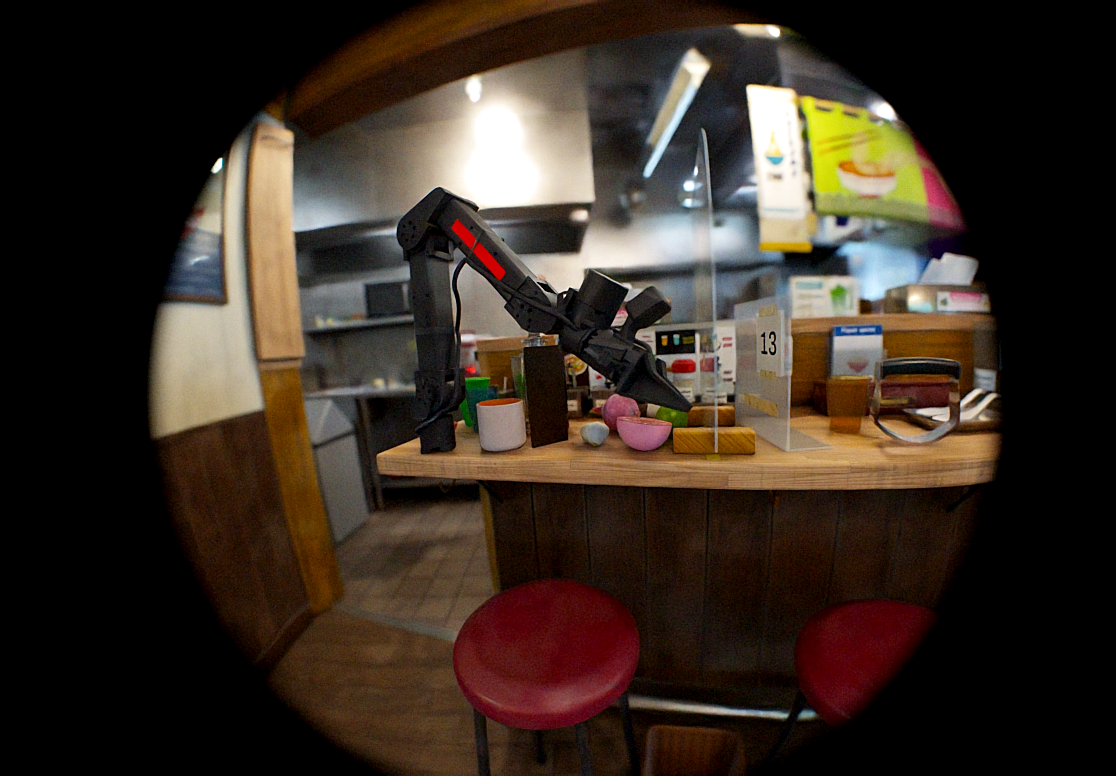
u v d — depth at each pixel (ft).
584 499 3.061
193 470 3.103
